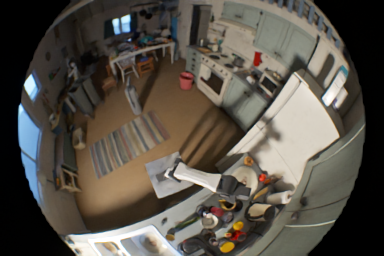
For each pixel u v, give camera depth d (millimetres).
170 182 816
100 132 1829
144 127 2000
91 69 2973
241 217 612
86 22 1826
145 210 1247
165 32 2550
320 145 318
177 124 2107
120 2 2089
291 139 514
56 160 867
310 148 390
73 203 829
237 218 609
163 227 548
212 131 2092
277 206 602
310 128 371
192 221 566
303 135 426
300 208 189
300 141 454
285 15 613
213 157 1824
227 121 2250
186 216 617
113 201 1209
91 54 3273
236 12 1076
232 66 1797
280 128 571
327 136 266
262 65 1614
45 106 780
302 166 461
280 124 561
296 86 384
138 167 1605
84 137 1615
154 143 1856
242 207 654
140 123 2037
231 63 1862
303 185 286
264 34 1018
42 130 641
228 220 551
